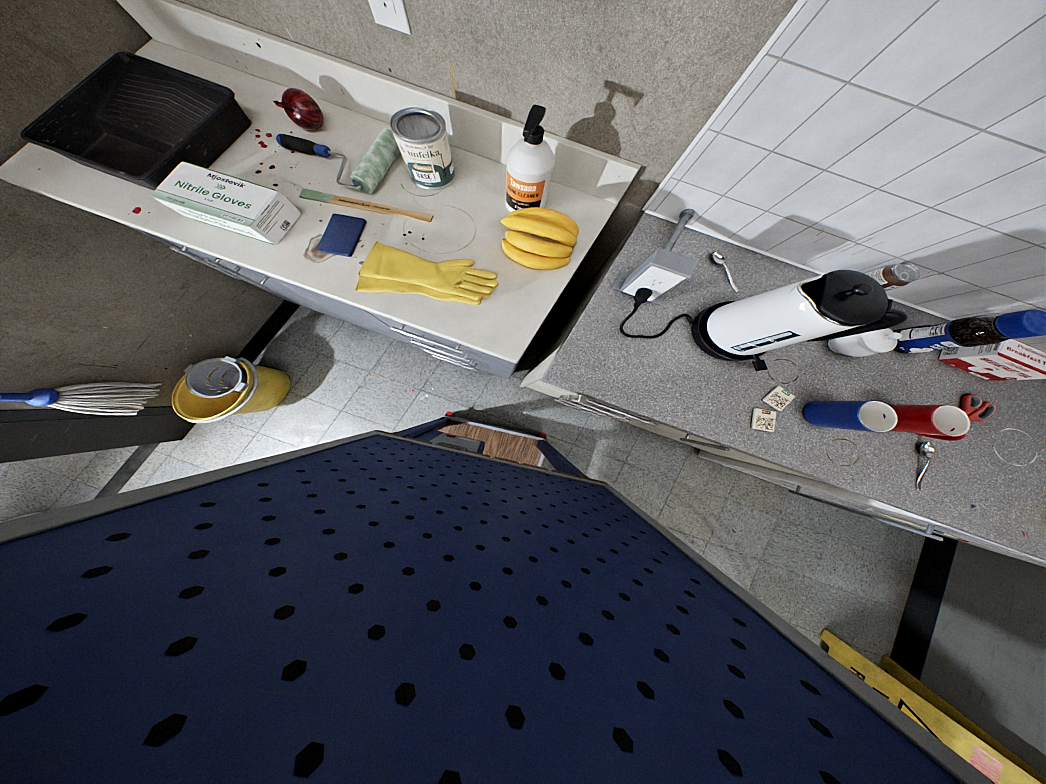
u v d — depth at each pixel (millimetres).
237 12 543
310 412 1393
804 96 382
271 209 544
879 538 1448
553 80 471
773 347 513
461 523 276
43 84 585
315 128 627
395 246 606
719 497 1437
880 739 146
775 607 1364
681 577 270
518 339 587
